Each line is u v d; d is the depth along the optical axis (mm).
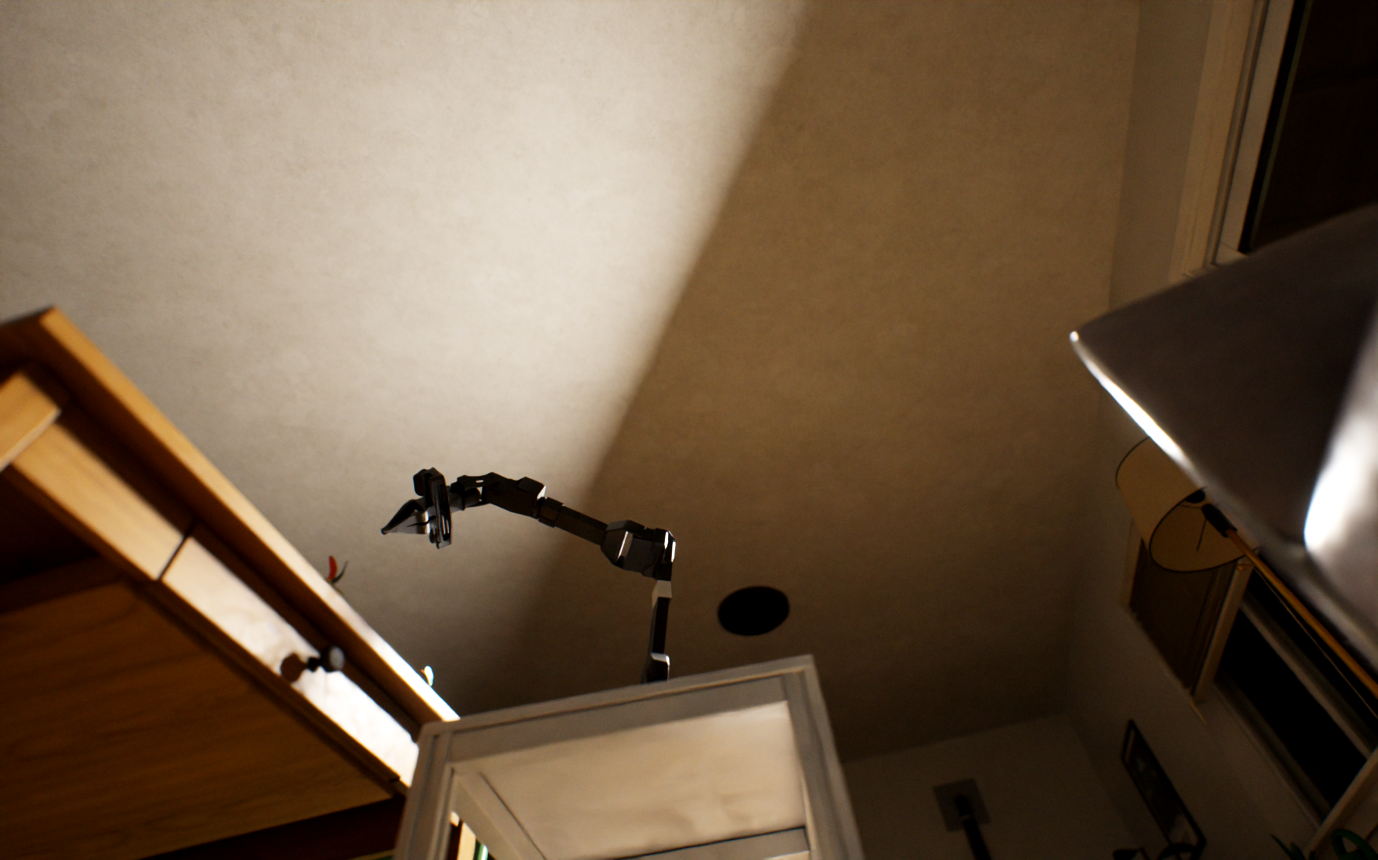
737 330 2683
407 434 2826
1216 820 3069
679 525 3304
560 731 828
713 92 2153
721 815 1064
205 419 2688
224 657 753
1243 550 1893
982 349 2853
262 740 842
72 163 2097
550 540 3279
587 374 2737
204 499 732
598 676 3990
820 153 2301
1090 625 3897
